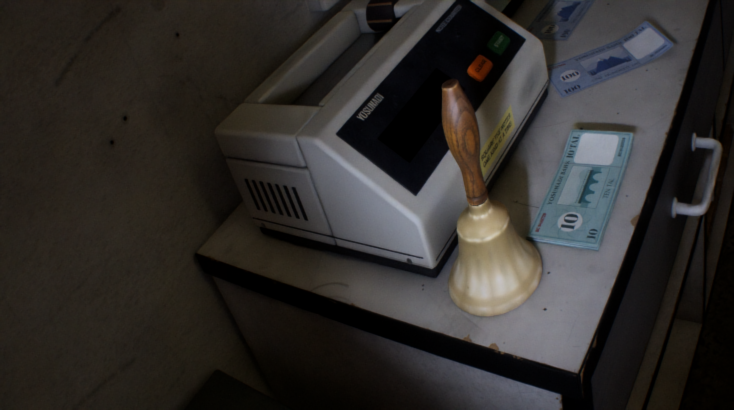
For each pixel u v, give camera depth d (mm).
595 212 528
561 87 699
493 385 507
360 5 740
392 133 549
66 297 612
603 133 591
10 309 564
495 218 487
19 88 552
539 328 469
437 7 654
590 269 492
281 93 661
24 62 553
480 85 601
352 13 734
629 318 530
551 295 488
